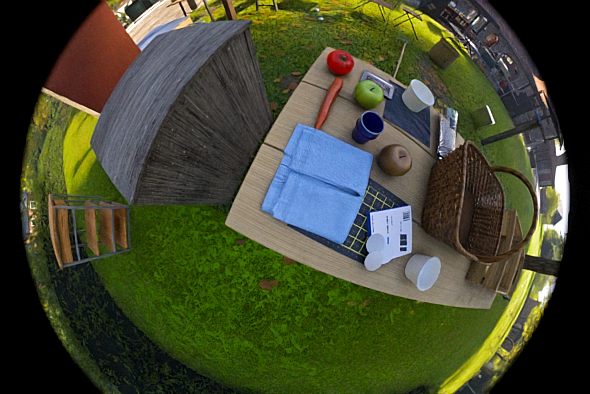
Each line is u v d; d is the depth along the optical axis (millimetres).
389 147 273
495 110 1119
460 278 309
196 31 300
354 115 327
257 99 725
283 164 320
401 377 967
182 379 689
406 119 327
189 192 567
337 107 328
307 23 1152
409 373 960
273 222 319
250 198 320
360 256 313
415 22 1173
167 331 1005
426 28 1190
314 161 313
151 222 1053
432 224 267
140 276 1020
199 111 412
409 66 1135
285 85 1111
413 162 323
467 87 1123
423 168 323
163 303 1038
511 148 1105
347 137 325
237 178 1012
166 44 300
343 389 972
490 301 294
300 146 315
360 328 1027
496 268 178
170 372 685
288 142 320
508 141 1097
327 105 307
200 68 295
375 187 319
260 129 978
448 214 213
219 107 497
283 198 312
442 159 276
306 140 315
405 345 986
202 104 406
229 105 546
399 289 312
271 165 323
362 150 312
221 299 1032
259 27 1127
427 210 294
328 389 978
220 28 298
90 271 895
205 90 380
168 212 1063
